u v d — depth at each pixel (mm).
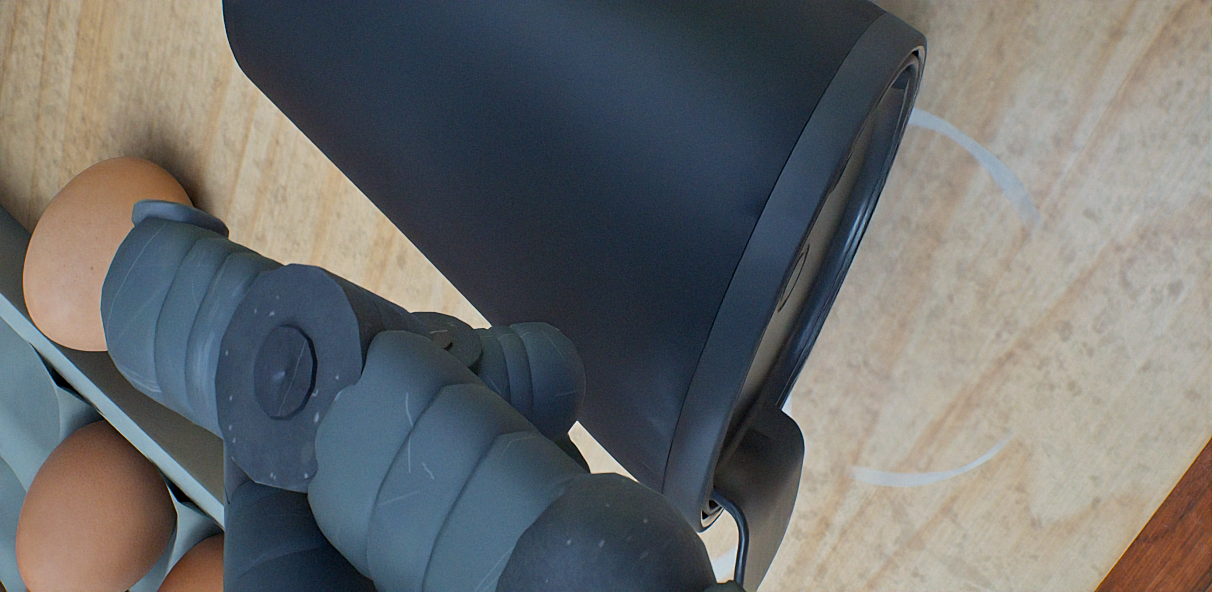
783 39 203
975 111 254
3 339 397
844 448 295
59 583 345
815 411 295
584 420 227
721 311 195
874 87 199
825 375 290
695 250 196
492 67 214
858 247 271
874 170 257
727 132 197
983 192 259
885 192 269
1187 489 1091
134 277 120
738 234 194
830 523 304
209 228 127
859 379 287
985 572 290
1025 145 252
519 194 213
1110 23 237
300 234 347
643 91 203
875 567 303
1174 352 253
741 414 250
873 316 280
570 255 208
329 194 337
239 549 121
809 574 312
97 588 352
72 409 372
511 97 212
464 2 218
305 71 238
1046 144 250
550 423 161
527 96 211
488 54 215
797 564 313
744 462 251
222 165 351
